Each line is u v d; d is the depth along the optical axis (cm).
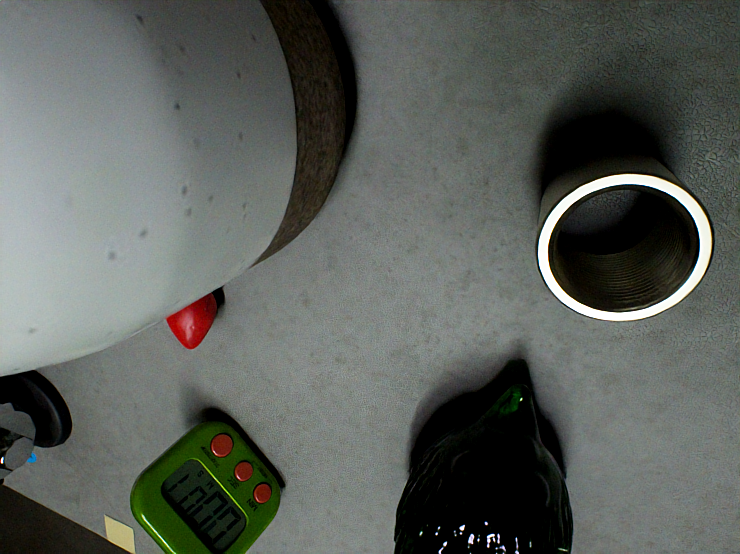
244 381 24.8
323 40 14.5
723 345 16.6
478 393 20.5
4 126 7.0
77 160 7.7
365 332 21.3
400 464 23.5
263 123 11.4
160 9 8.9
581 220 16.6
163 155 8.9
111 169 8.2
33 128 7.2
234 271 13.7
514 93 15.9
